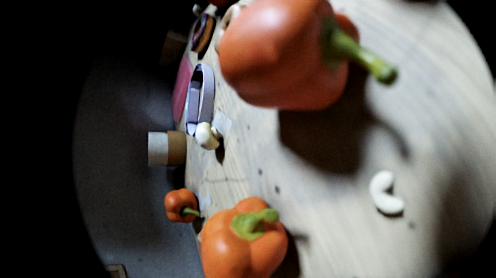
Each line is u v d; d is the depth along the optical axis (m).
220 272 0.078
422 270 0.062
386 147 0.083
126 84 0.418
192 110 0.286
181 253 0.316
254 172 0.165
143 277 0.215
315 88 0.067
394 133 0.080
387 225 0.080
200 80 0.288
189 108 0.281
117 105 0.364
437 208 0.062
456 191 0.056
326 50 0.062
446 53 0.055
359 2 0.086
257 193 0.162
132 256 0.225
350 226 0.096
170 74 0.616
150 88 0.499
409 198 0.073
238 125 0.187
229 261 0.079
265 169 0.153
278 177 0.141
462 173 0.054
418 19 0.062
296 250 0.127
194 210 0.268
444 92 0.060
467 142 0.053
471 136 0.051
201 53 0.319
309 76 0.062
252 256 0.090
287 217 0.134
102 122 0.304
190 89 0.282
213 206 0.245
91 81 0.292
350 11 0.091
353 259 0.093
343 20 0.066
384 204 0.074
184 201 0.269
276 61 0.052
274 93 0.073
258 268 0.089
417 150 0.071
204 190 0.273
